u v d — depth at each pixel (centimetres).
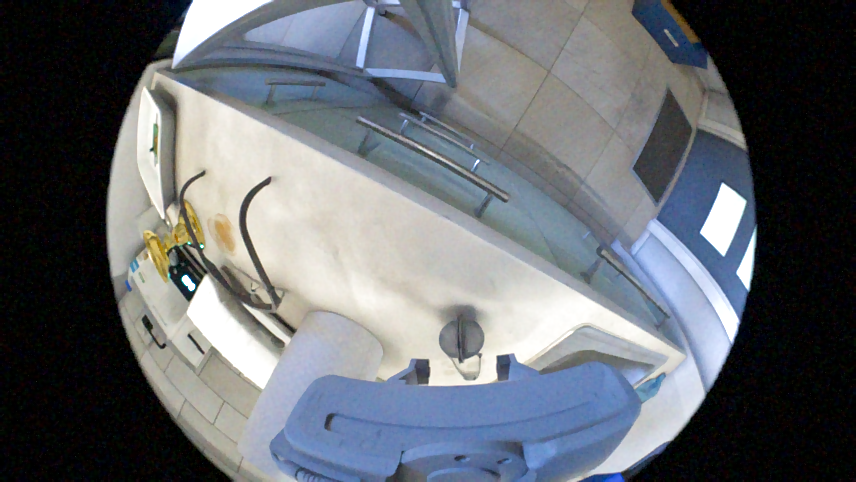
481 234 19.5
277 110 25.7
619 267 29.5
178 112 15.4
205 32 8.6
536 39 72.5
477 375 27.3
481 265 19.9
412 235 19.4
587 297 20.7
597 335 22.8
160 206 20.0
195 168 19.4
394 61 86.2
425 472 5.6
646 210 98.3
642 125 78.0
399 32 79.1
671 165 81.3
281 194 19.3
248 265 25.3
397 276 21.7
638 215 100.9
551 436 6.0
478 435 7.5
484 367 28.0
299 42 81.4
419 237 19.4
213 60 17.8
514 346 25.0
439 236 19.1
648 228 99.6
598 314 21.5
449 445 5.9
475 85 87.9
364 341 25.0
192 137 17.2
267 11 10.6
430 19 18.9
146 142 17.0
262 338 25.7
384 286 22.5
